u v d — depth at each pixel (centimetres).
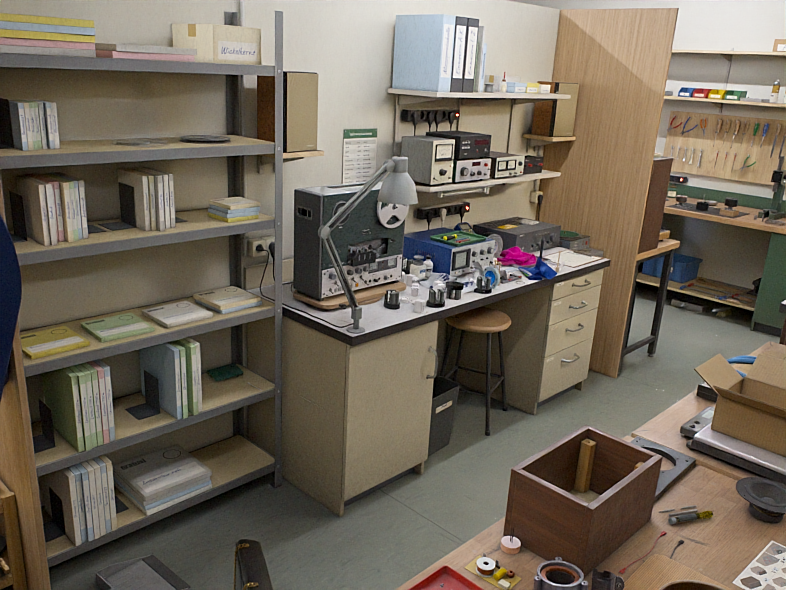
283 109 269.1
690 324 537.3
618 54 393.1
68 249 215.0
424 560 264.6
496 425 368.3
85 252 219.0
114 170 250.8
